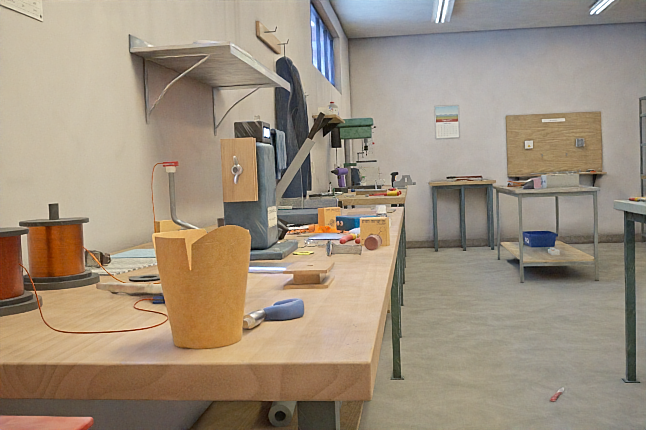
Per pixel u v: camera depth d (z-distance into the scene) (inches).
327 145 271.06
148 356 29.23
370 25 349.54
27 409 56.69
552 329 180.50
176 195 95.27
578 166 369.84
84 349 30.85
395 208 138.53
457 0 303.81
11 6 56.10
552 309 205.61
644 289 230.81
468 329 184.86
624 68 364.97
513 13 333.39
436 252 360.52
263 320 35.72
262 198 62.64
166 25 93.31
